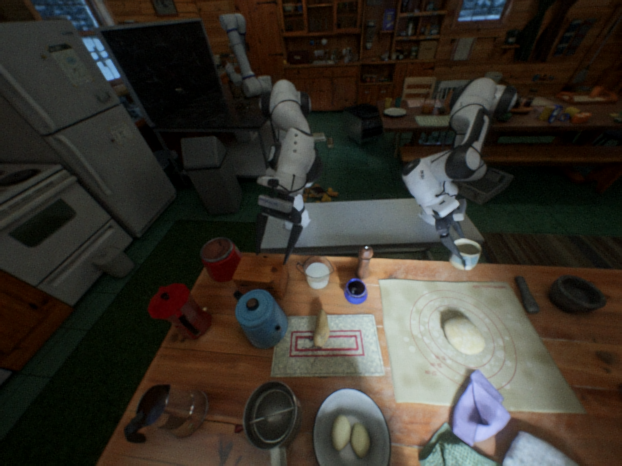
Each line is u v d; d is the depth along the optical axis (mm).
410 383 646
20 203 1510
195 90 3179
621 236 2114
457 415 580
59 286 1745
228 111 2733
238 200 2666
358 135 3480
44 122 1563
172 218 2615
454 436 562
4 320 1442
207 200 2464
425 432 572
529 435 542
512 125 2213
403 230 1288
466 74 4604
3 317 1438
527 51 4116
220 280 910
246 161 3048
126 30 2170
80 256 1903
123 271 2016
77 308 1849
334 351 711
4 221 1411
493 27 4058
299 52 4447
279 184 576
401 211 1405
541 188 2688
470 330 702
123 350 1592
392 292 850
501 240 2141
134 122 2393
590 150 2398
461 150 638
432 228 1289
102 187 1934
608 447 538
